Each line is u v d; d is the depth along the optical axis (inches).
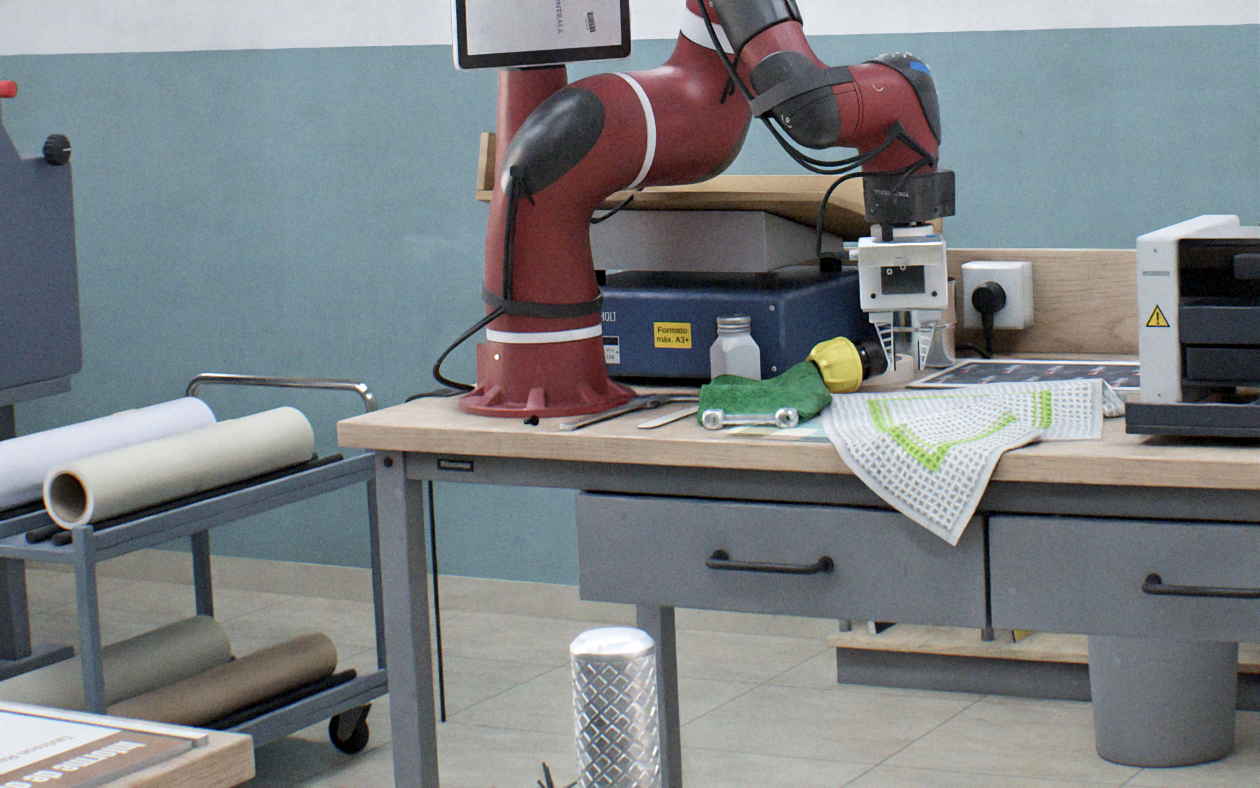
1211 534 116.77
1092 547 119.09
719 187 153.86
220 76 260.53
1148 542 117.99
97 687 176.94
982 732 205.32
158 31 263.47
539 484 131.35
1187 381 124.43
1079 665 212.56
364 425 133.80
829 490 124.90
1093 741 201.36
